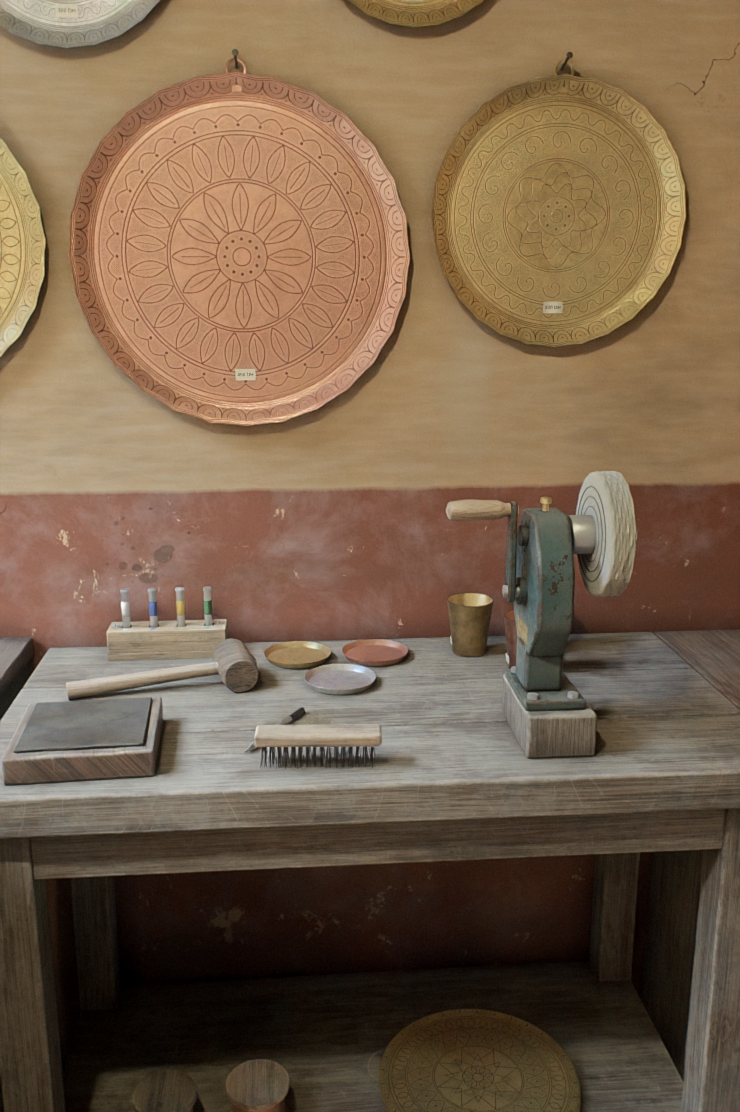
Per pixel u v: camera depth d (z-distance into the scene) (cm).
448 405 158.3
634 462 163.0
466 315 155.2
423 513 162.2
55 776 116.1
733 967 128.9
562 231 152.7
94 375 152.8
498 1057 157.3
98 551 159.3
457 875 178.5
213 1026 166.6
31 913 119.0
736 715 135.3
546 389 159.0
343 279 151.7
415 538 163.1
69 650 160.7
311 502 160.2
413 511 162.0
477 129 147.7
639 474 163.6
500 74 147.3
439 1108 147.4
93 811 113.9
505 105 147.1
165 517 158.9
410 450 159.5
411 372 156.6
